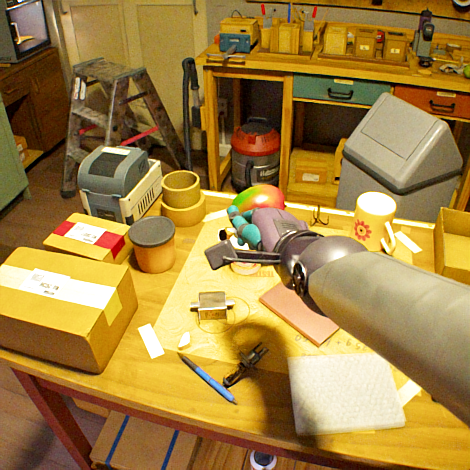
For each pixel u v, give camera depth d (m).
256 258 0.428
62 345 0.663
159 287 0.848
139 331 0.761
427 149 1.480
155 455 1.076
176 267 0.892
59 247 0.859
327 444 0.590
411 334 0.231
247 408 0.641
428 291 0.241
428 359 0.214
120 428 1.136
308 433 0.604
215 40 2.152
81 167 0.946
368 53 1.844
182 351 0.727
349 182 1.791
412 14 2.135
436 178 1.590
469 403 0.181
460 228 0.934
